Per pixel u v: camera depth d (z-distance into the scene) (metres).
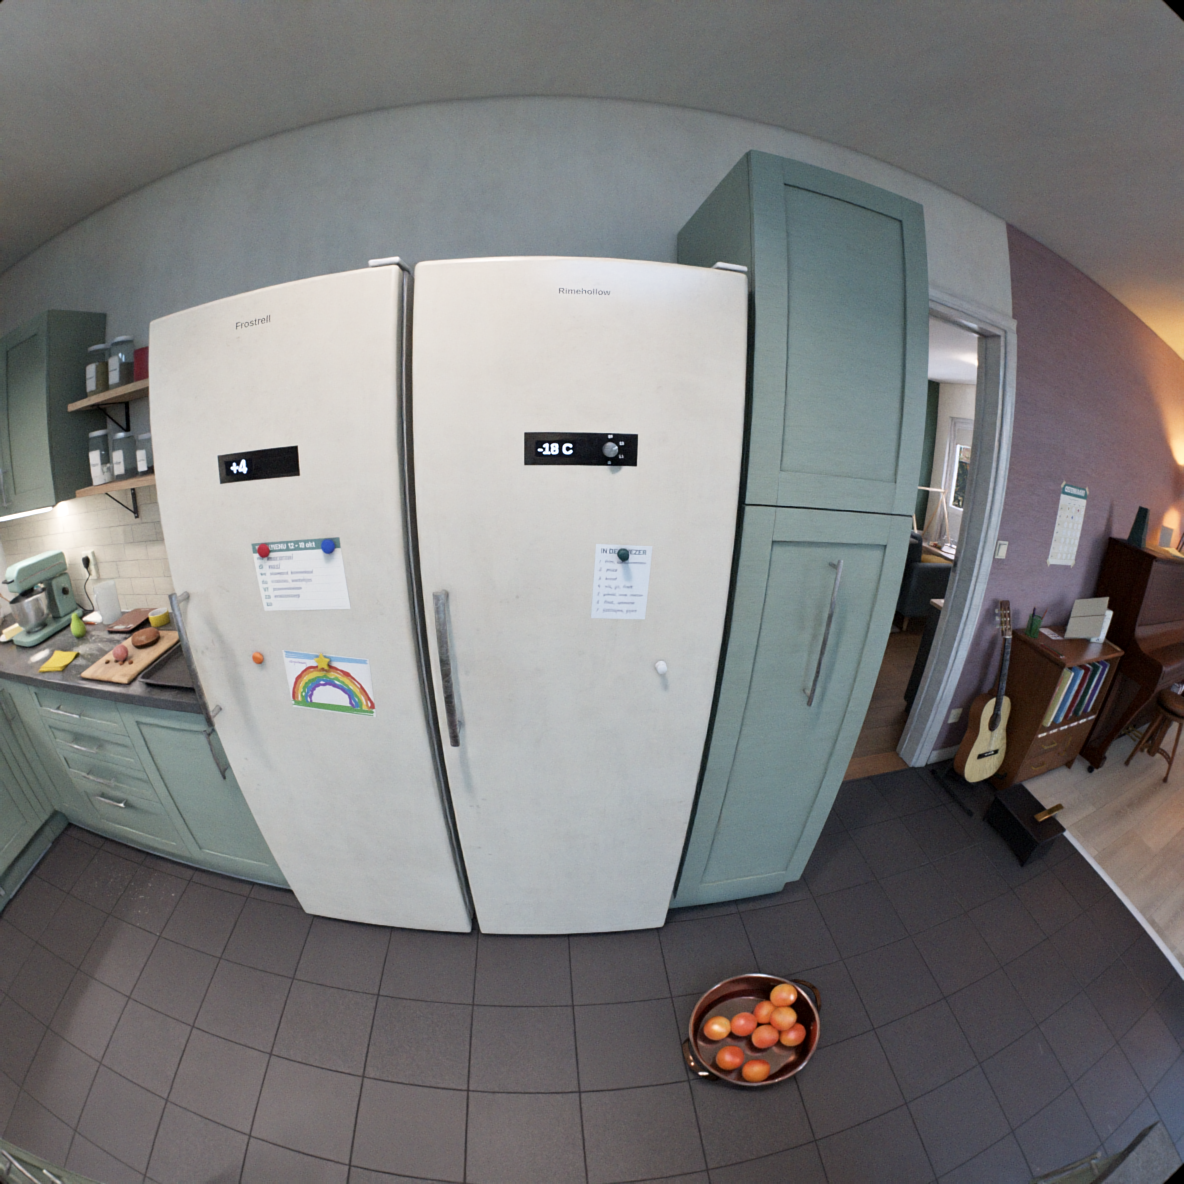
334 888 1.254
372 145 1.068
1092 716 1.700
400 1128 0.698
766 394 0.882
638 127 1.115
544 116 1.084
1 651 1.071
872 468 0.953
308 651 0.965
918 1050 0.810
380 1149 0.621
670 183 1.199
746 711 1.145
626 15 0.640
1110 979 0.679
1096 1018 0.578
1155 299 1.005
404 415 0.879
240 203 1.073
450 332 0.773
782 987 1.057
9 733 1.047
